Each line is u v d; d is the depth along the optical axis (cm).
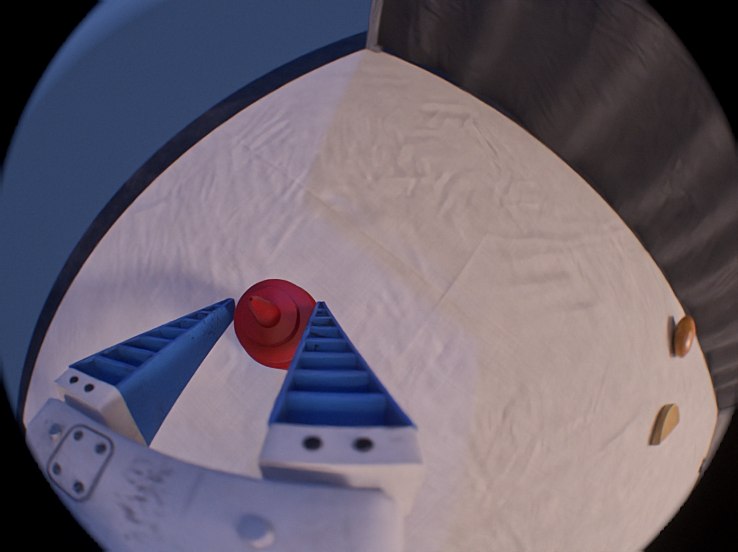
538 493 26.2
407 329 33.1
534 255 38.8
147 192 35.9
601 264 40.4
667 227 36.7
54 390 20.9
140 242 32.9
